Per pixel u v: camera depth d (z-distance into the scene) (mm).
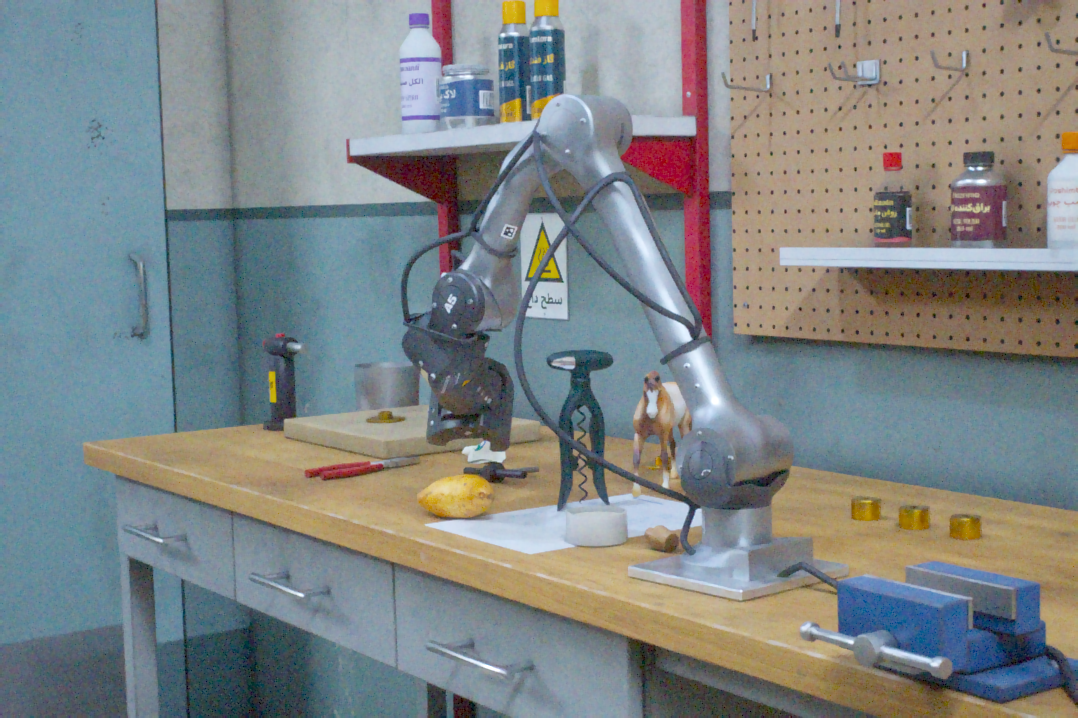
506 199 1681
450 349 1731
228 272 3666
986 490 1982
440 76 2769
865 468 2142
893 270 2049
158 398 3593
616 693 1553
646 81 2451
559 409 2693
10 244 3395
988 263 1803
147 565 2641
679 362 1565
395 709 3215
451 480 1890
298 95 3365
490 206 1695
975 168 1870
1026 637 1217
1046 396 1901
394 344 3118
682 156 2337
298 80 3360
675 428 2453
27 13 3389
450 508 1881
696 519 1860
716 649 1396
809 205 2160
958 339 1972
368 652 1949
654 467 2215
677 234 2418
